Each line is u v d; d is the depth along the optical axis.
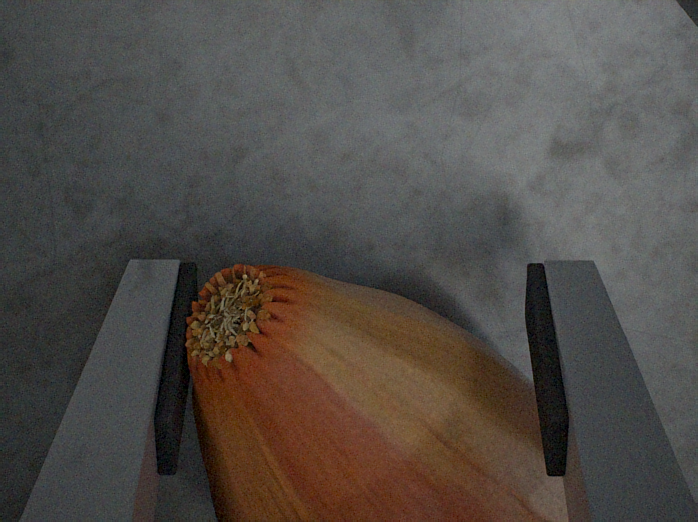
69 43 0.224
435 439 0.202
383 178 0.234
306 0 0.226
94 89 0.226
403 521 0.202
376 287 0.238
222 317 0.202
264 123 0.230
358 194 0.234
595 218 0.238
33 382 0.237
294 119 0.230
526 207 0.237
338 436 0.199
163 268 0.219
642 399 0.194
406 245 0.237
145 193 0.231
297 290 0.200
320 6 0.226
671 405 0.248
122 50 0.225
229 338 0.199
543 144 0.235
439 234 0.237
